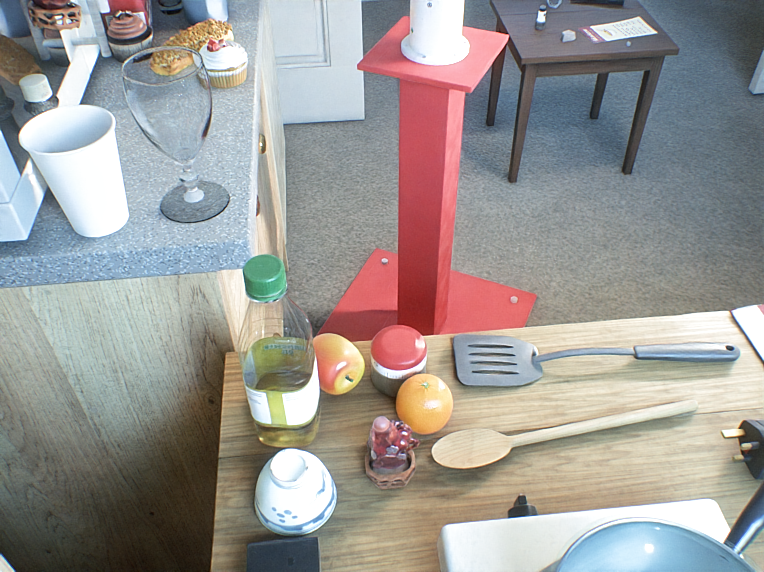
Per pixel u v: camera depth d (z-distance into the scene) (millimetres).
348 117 2601
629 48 2031
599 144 2486
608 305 1930
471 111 2653
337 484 720
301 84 2494
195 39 1014
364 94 2753
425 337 860
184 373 883
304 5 2308
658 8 3274
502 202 2259
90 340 826
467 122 2599
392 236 2148
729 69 2855
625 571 570
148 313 805
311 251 2104
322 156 2455
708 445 747
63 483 1026
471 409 784
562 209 2230
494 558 598
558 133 2539
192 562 1234
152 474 1032
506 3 2261
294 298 1965
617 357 834
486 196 2282
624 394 796
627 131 2542
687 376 812
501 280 2005
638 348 820
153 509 1099
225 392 805
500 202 2259
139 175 833
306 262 2070
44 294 770
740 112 2623
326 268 2050
